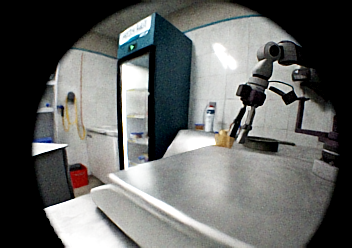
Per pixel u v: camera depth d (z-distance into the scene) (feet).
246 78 4.052
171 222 0.303
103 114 7.651
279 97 3.626
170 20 5.255
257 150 2.459
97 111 7.331
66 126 6.154
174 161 0.657
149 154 4.183
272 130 3.882
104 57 6.960
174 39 4.038
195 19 4.628
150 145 4.090
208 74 4.735
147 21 3.416
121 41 4.214
